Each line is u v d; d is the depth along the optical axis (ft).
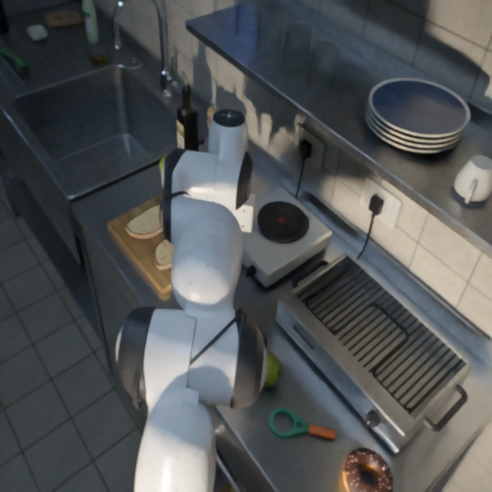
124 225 4.849
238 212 3.851
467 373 3.832
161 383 2.183
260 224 4.701
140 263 4.547
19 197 8.635
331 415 3.756
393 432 3.463
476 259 3.870
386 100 3.281
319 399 3.835
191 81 6.308
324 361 3.848
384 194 4.339
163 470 2.055
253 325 2.330
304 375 3.963
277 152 5.399
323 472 3.478
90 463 6.470
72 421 6.818
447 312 4.241
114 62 7.026
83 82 6.801
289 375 3.955
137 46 7.053
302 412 3.758
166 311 2.317
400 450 3.552
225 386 2.209
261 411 3.745
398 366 3.733
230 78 5.608
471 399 3.912
